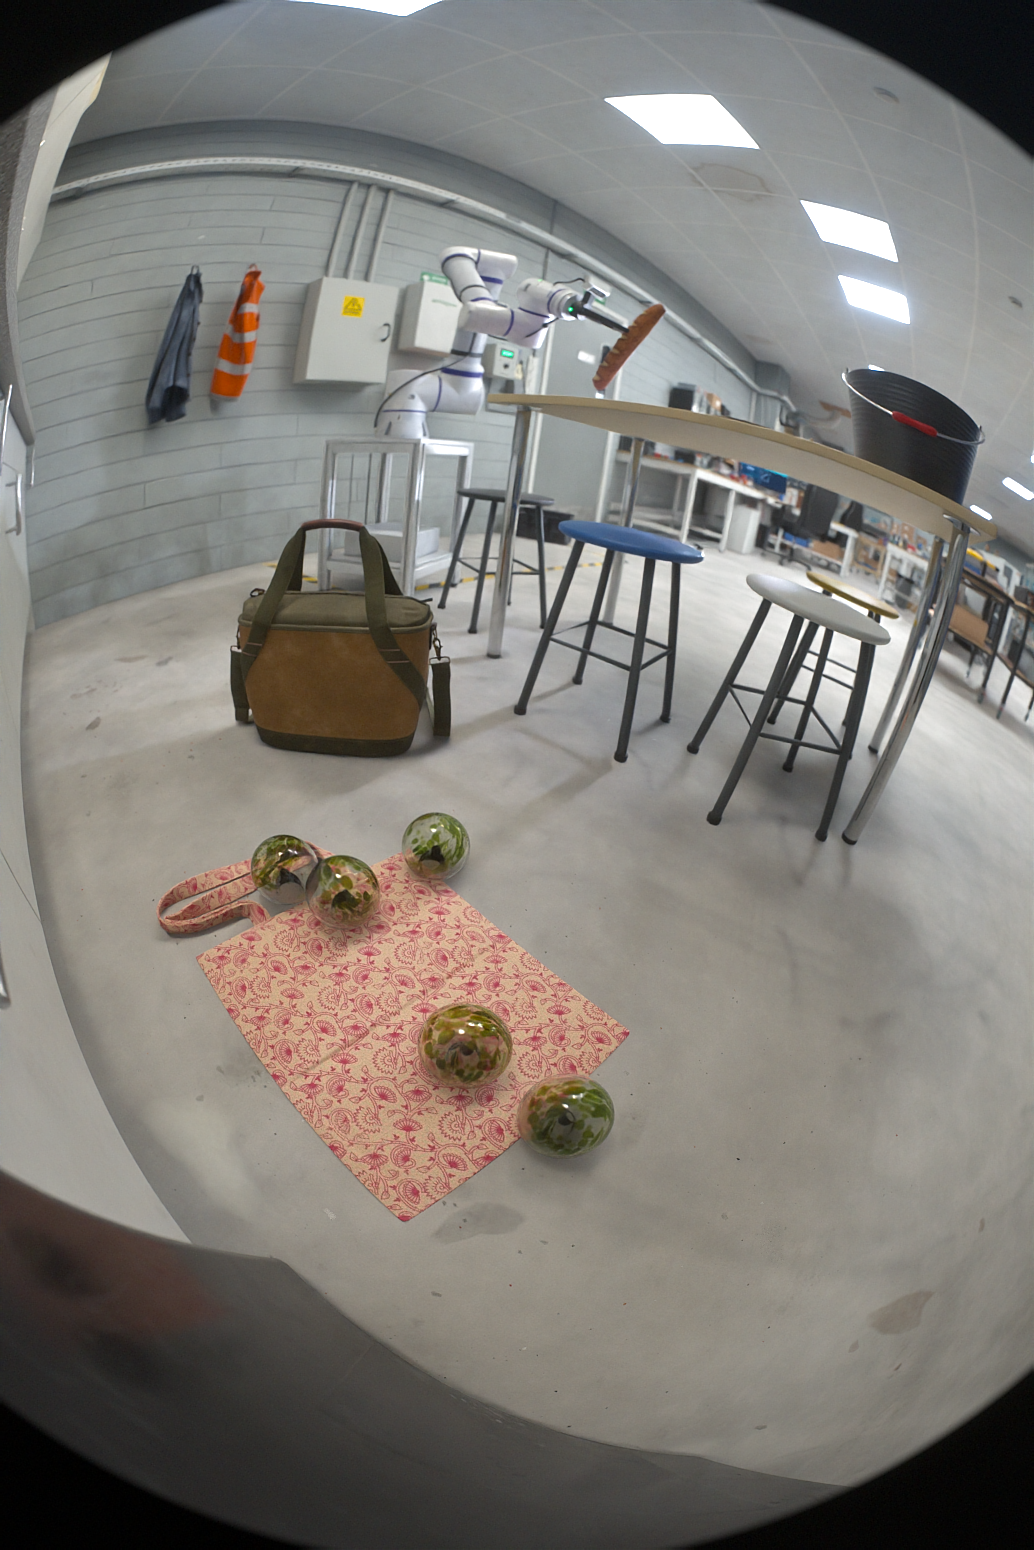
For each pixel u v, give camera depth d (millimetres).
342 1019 554
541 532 1601
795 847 927
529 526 3328
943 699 2078
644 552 908
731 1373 135
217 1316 81
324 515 1718
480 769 1037
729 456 1322
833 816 1031
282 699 942
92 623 1582
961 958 659
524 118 742
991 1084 398
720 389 4681
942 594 648
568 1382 173
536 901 769
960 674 2849
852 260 1323
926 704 1909
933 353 1967
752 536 4962
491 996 611
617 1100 506
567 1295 288
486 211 1666
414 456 1504
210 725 1061
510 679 1397
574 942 709
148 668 1274
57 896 598
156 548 1865
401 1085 493
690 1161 430
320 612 873
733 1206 368
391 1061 518
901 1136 390
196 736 1020
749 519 4697
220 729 1053
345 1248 317
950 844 976
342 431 2251
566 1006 610
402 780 979
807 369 4504
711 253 2257
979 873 879
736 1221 349
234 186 769
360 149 926
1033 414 1431
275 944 627
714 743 1240
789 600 757
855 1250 254
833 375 4241
